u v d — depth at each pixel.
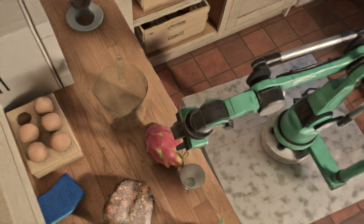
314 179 0.998
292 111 0.884
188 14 1.747
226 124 0.701
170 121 0.925
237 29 2.148
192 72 2.038
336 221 1.751
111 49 1.001
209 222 0.829
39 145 0.785
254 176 0.990
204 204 0.845
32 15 0.708
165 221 0.824
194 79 2.020
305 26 2.224
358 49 0.658
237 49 2.122
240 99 0.611
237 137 1.033
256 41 2.154
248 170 0.996
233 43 2.137
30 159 0.782
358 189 0.994
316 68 0.650
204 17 1.834
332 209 0.967
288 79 0.636
